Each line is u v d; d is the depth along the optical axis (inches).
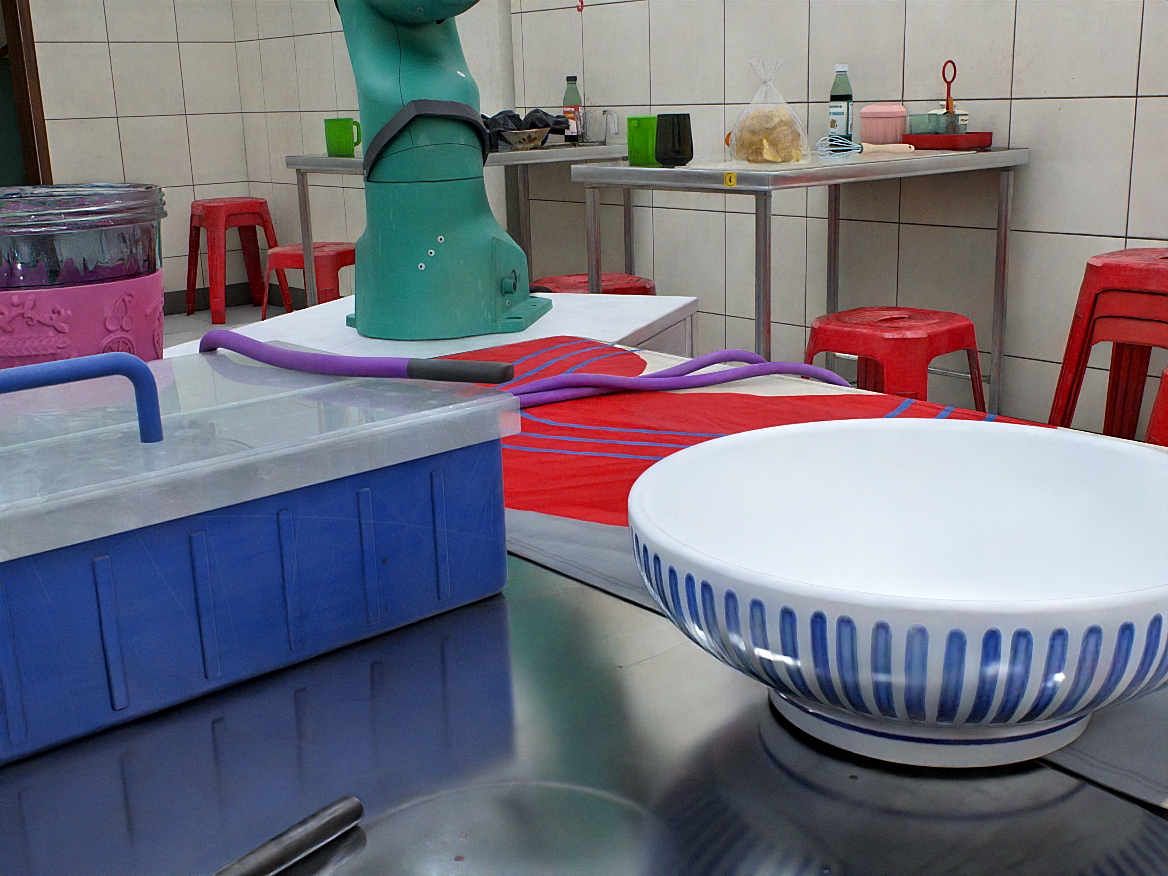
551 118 151.06
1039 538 15.08
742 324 152.10
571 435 24.52
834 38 134.81
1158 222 113.13
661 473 14.27
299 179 152.15
